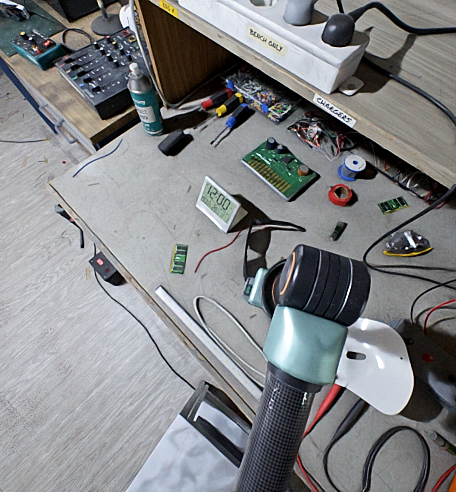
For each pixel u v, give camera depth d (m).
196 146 0.703
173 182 0.658
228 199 0.552
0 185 1.606
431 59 0.383
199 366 1.213
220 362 0.498
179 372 1.204
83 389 1.178
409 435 0.453
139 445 1.097
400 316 0.530
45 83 0.800
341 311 0.150
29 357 1.229
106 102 0.707
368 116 0.339
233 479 0.569
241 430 0.992
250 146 0.702
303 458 0.440
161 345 1.249
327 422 0.460
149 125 0.678
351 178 0.658
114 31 0.886
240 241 0.595
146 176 0.665
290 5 0.330
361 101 0.350
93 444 1.099
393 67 0.376
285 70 0.374
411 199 0.637
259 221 0.566
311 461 0.439
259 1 0.382
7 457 1.082
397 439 0.450
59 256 1.425
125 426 1.123
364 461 0.439
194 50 0.690
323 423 0.459
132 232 0.604
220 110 0.723
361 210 0.626
